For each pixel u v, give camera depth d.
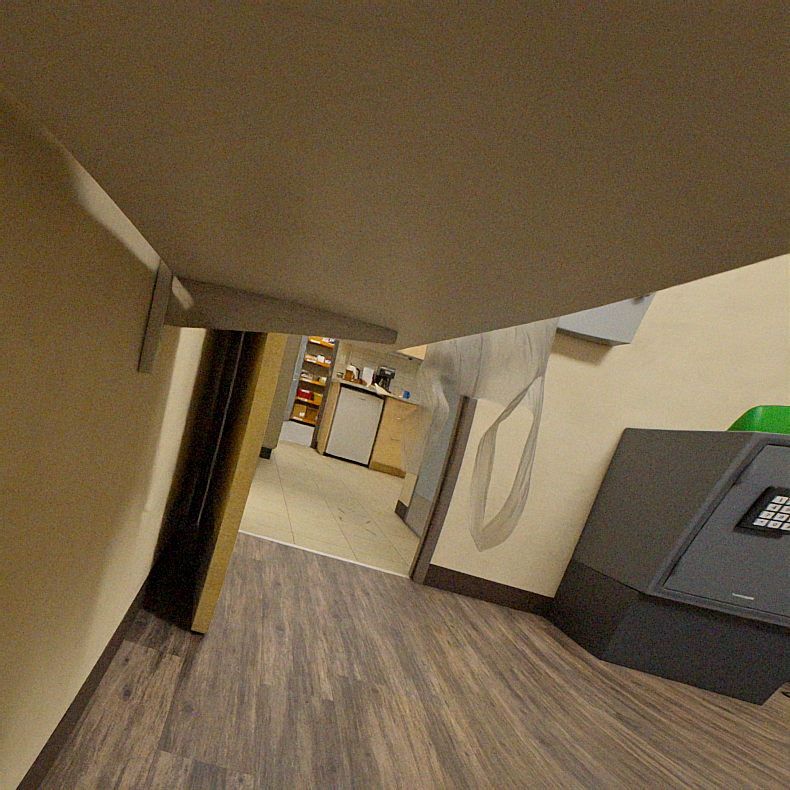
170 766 0.844
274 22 0.110
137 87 0.167
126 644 1.228
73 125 0.216
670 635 1.425
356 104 0.136
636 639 1.457
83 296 0.402
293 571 1.934
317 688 1.156
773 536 1.294
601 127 0.115
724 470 1.295
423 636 1.524
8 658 0.459
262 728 0.983
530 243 0.187
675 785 0.914
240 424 1.376
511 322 0.319
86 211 0.359
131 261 0.500
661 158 0.123
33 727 0.619
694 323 1.532
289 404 10.665
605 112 0.111
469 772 0.859
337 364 6.346
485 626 1.678
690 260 0.169
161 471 1.100
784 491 1.259
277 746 0.930
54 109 0.200
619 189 0.137
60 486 0.475
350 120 0.148
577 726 1.063
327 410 6.388
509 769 0.873
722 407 1.554
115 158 0.253
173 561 1.809
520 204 0.160
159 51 0.138
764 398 1.523
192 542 2.043
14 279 0.290
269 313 0.590
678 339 1.552
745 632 1.370
